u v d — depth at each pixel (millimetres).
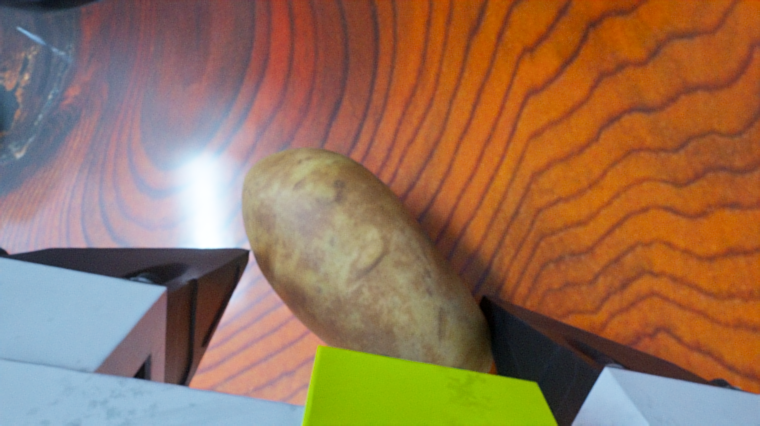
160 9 210
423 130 175
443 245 163
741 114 157
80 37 215
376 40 188
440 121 175
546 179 163
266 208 124
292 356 163
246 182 135
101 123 201
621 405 71
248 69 195
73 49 214
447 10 185
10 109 211
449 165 170
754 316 142
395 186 172
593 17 174
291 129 185
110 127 200
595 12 174
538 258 157
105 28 213
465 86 176
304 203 117
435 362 113
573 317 151
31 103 210
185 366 91
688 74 163
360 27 190
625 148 161
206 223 181
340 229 112
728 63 162
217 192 183
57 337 54
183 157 190
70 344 54
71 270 67
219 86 195
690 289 147
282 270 121
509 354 116
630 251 152
